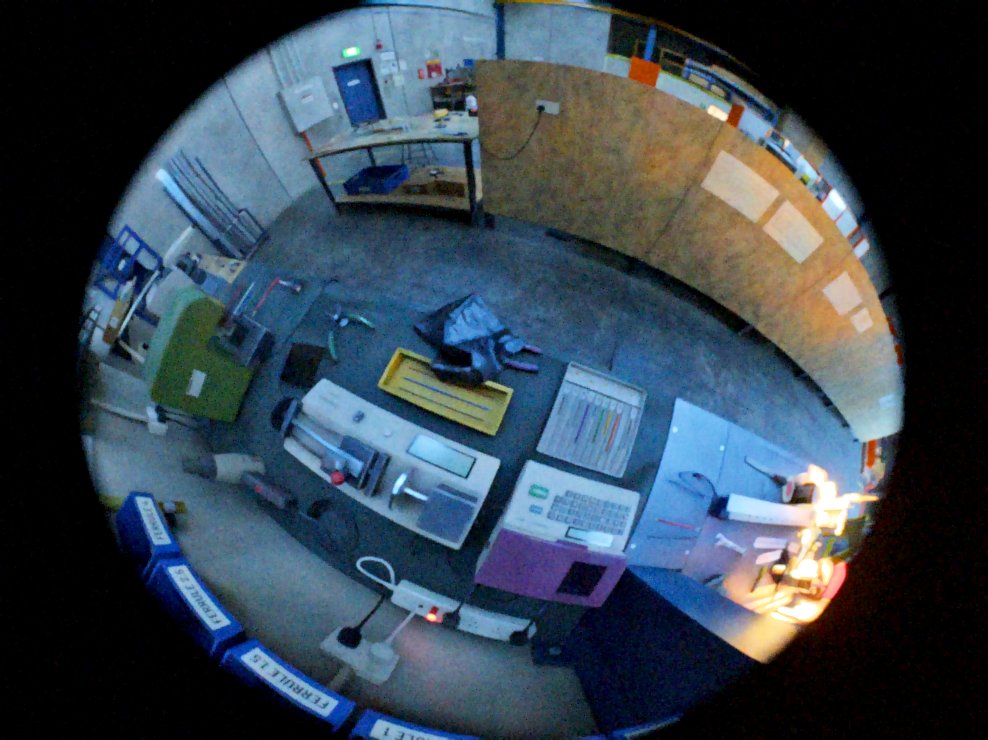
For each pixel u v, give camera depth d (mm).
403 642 251
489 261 1740
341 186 2345
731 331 1548
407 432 454
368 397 523
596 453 473
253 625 100
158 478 174
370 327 556
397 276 1725
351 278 1747
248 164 1283
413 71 1992
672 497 433
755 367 1440
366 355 554
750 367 1442
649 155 763
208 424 498
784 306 968
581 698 123
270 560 287
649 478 452
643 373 1454
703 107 2118
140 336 434
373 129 1292
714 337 1530
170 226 751
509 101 732
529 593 307
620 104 548
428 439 451
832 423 1137
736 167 501
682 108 394
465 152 1164
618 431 485
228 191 1290
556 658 261
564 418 498
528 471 435
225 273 730
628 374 1454
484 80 612
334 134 2111
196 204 952
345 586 357
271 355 546
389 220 1965
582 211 1350
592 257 1752
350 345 564
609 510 398
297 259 1894
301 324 592
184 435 393
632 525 421
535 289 1653
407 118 1341
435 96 3032
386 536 427
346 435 404
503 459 479
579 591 302
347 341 568
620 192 1086
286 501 406
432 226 1897
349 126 2206
